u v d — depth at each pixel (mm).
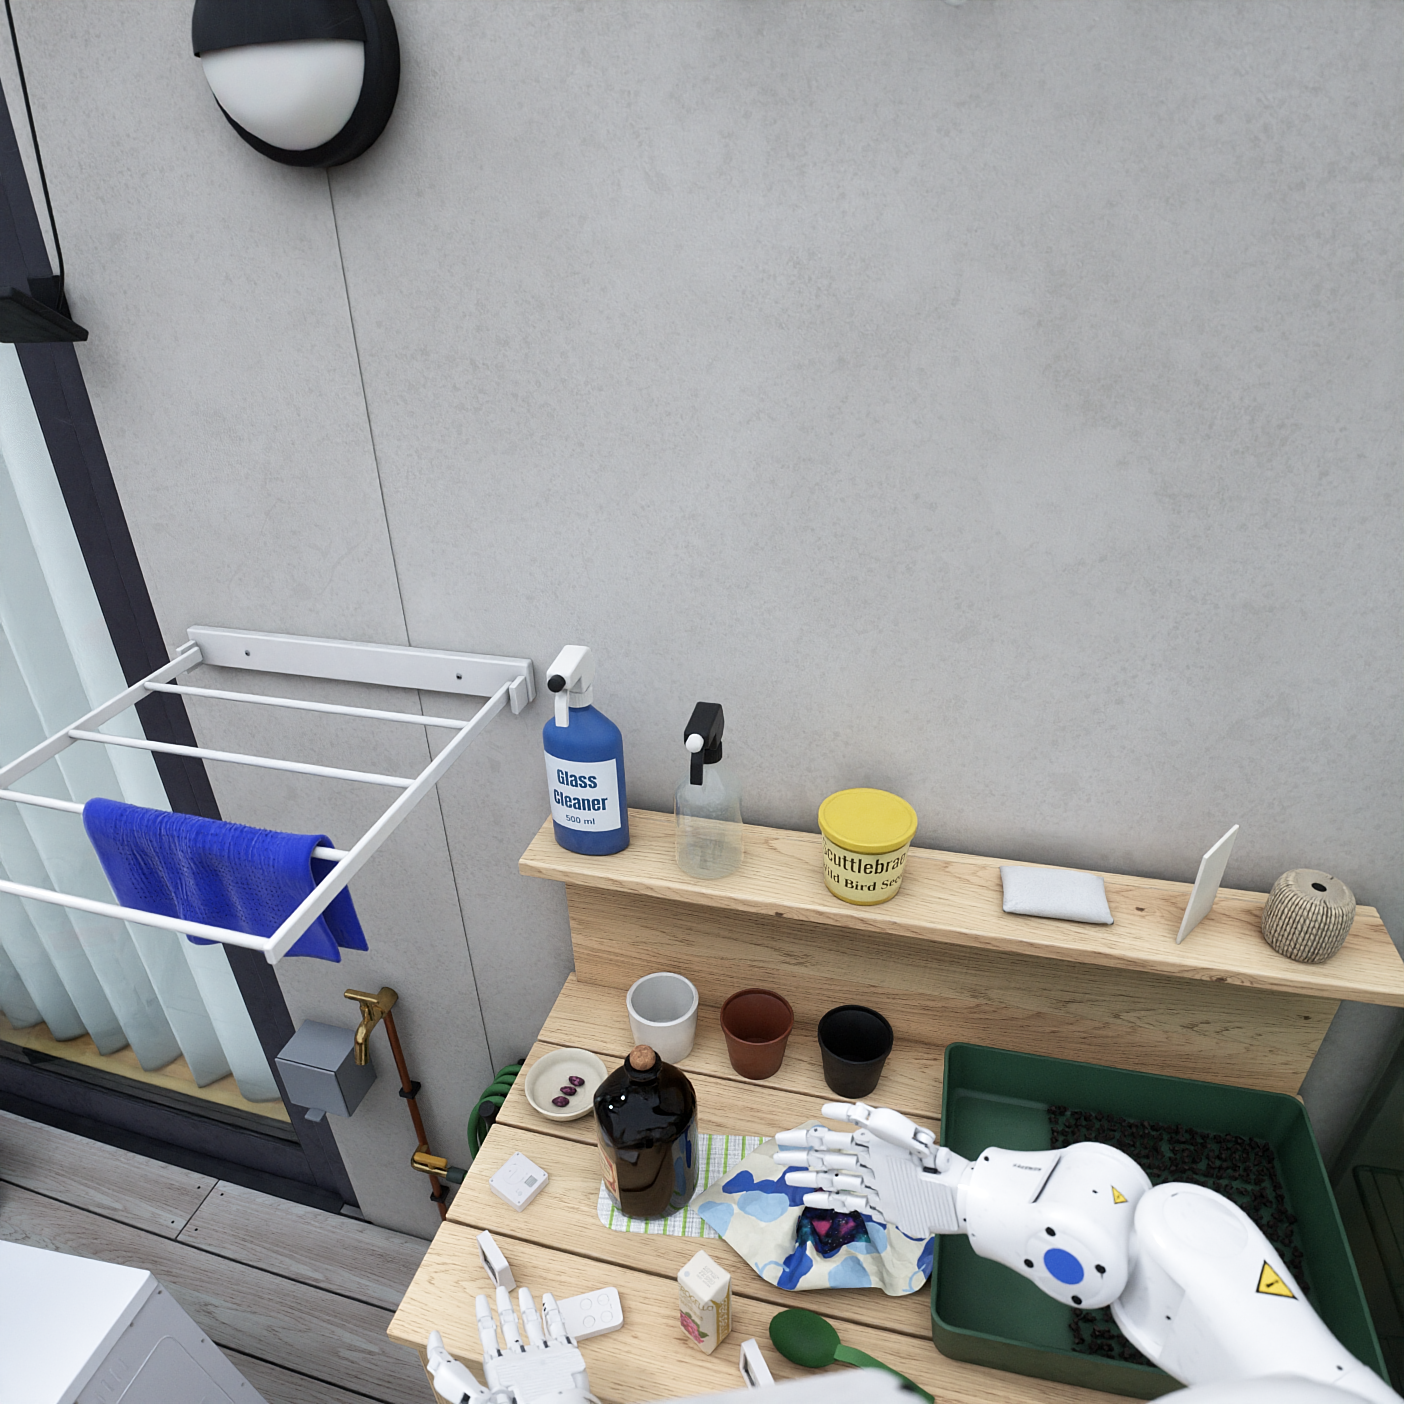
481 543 1020
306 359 962
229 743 1272
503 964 1352
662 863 1039
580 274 854
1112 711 930
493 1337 780
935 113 722
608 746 983
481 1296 830
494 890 1281
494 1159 1047
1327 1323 845
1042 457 830
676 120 771
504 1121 1093
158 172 901
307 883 803
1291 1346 526
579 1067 1145
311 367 965
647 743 1094
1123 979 1053
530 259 858
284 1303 1710
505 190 833
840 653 975
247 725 1246
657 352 871
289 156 831
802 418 868
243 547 1102
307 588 1108
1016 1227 641
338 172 861
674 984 1192
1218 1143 1031
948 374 816
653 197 806
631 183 804
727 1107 1105
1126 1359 829
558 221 835
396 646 1113
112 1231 1829
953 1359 844
